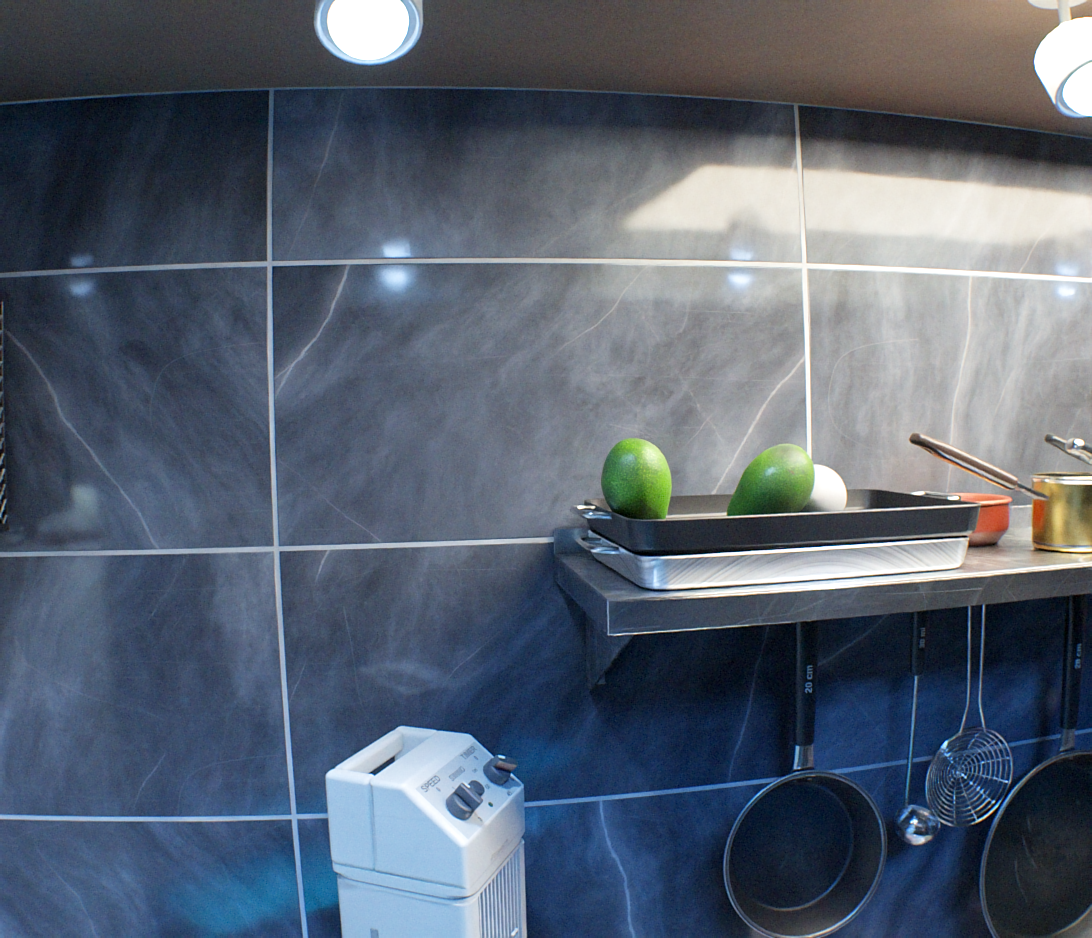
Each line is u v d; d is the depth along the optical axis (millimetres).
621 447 808
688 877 1032
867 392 1041
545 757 1002
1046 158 1068
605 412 998
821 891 971
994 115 1025
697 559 751
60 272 911
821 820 980
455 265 970
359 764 820
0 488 887
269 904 964
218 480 943
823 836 978
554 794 1005
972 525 789
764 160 1014
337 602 965
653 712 1017
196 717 947
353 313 957
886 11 760
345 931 792
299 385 951
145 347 927
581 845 1012
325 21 566
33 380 911
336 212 950
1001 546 927
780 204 1018
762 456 818
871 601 760
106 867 937
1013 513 1071
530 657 996
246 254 939
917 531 781
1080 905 1019
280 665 958
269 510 951
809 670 939
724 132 1006
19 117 897
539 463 990
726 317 1013
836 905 951
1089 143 1078
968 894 1090
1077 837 1030
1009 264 1064
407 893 761
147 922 945
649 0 757
